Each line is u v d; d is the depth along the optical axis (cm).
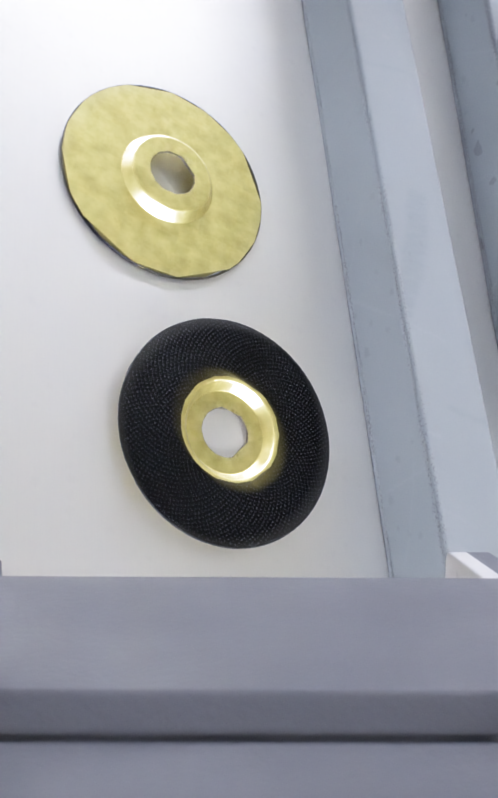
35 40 35.3
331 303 39.3
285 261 38.6
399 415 35.8
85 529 29.3
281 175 40.4
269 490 33.0
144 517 30.6
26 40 35.0
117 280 33.4
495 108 47.0
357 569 34.9
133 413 31.0
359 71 40.4
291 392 35.3
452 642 6.1
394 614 6.6
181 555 30.9
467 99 49.2
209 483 31.7
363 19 41.4
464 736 5.1
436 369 35.7
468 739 5.1
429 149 40.7
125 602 6.8
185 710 5.2
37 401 30.0
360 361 38.6
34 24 35.5
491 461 35.6
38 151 33.5
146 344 32.3
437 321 36.8
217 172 37.9
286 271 38.4
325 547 34.5
